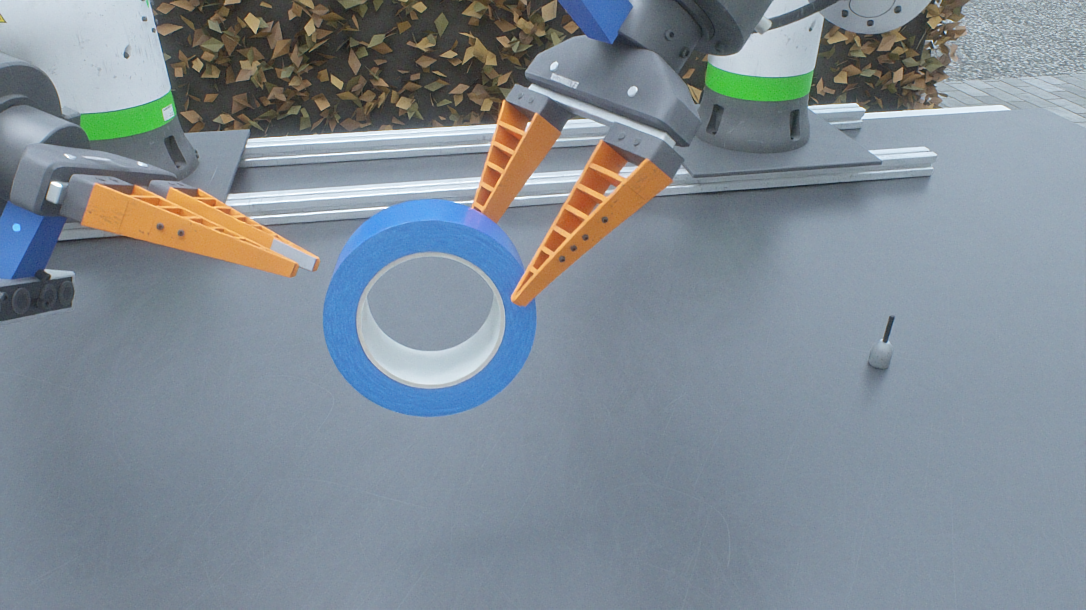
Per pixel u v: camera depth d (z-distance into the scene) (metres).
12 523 0.544
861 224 0.931
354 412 0.643
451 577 0.507
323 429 0.626
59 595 0.495
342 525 0.543
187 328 0.744
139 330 0.741
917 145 1.144
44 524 0.543
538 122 0.468
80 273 0.829
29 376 0.681
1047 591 0.500
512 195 0.479
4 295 0.433
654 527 0.543
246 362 0.699
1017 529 0.542
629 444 0.612
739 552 0.525
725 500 0.564
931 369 0.694
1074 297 0.796
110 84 0.851
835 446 0.611
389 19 2.824
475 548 0.527
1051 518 0.551
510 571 0.511
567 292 0.800
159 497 0.564
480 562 0.517
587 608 0.488
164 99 0.912
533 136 0.470
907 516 0.552
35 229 0.445
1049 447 0.611
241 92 2.861
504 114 0.494
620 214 0.408
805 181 1.020
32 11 0.798
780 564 0.517
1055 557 0.522
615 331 0.742
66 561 0.517
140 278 0.820
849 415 0.642
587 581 0.505
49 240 0.462
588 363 0.700
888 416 0.641
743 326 0.750
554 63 0.465
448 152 1.104
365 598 0.494
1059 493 0.571
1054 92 3.952
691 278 0.824
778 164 0.989
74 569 0.511
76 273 0.829
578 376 0.684
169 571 0.510
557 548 0.527
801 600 0.494
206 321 0.754
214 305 0.777
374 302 0.783
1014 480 0.581
